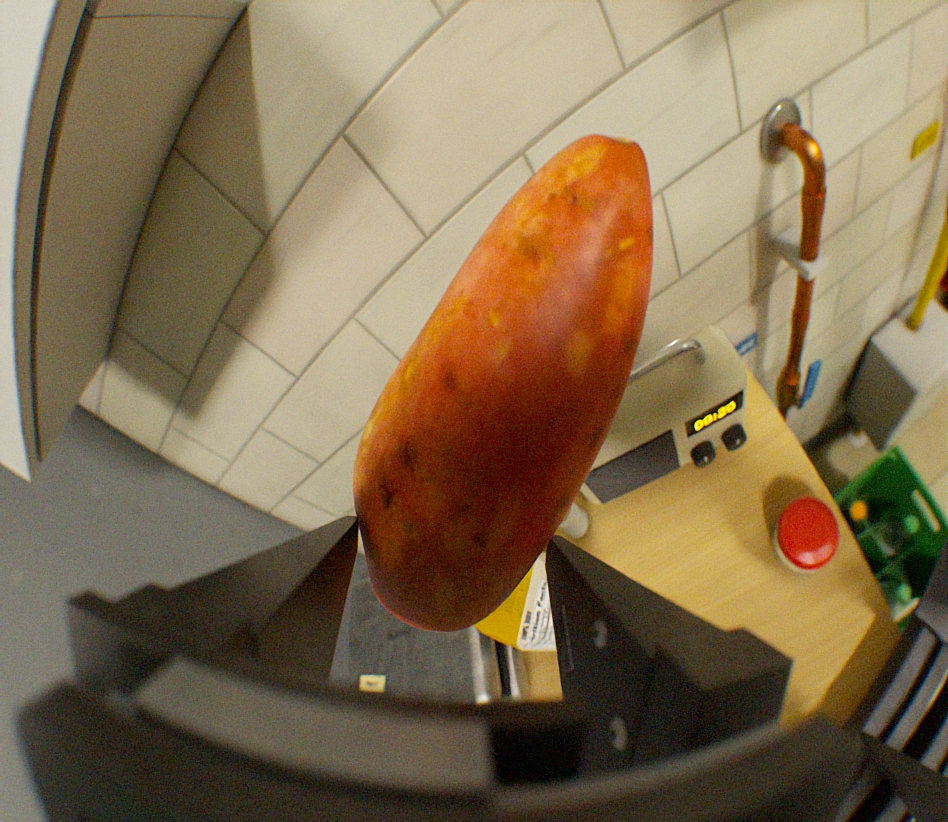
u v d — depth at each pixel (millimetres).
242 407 351
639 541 381
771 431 327
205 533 396
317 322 301
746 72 193
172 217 206
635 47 187
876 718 135
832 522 214
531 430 84
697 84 203
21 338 98
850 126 212
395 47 175
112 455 313
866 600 197
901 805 89
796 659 222
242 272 253
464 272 94
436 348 94
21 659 141
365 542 115
